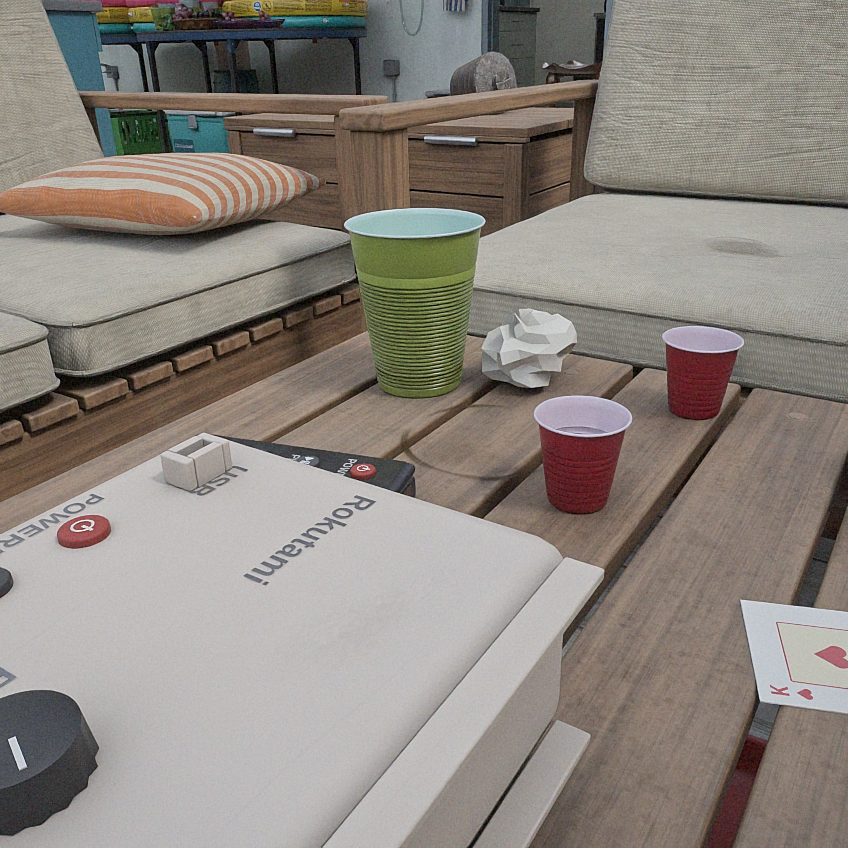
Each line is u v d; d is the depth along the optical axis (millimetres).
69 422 911
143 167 1151
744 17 1298
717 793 273
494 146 1612
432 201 1736
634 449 501
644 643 340
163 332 981
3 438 841
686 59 1345
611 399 572
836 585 373
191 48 6022
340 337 1296
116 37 4887
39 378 859
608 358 928
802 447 498
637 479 467
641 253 1034
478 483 466
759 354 836
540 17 7857
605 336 922
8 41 1387
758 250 1011
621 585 376
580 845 256
